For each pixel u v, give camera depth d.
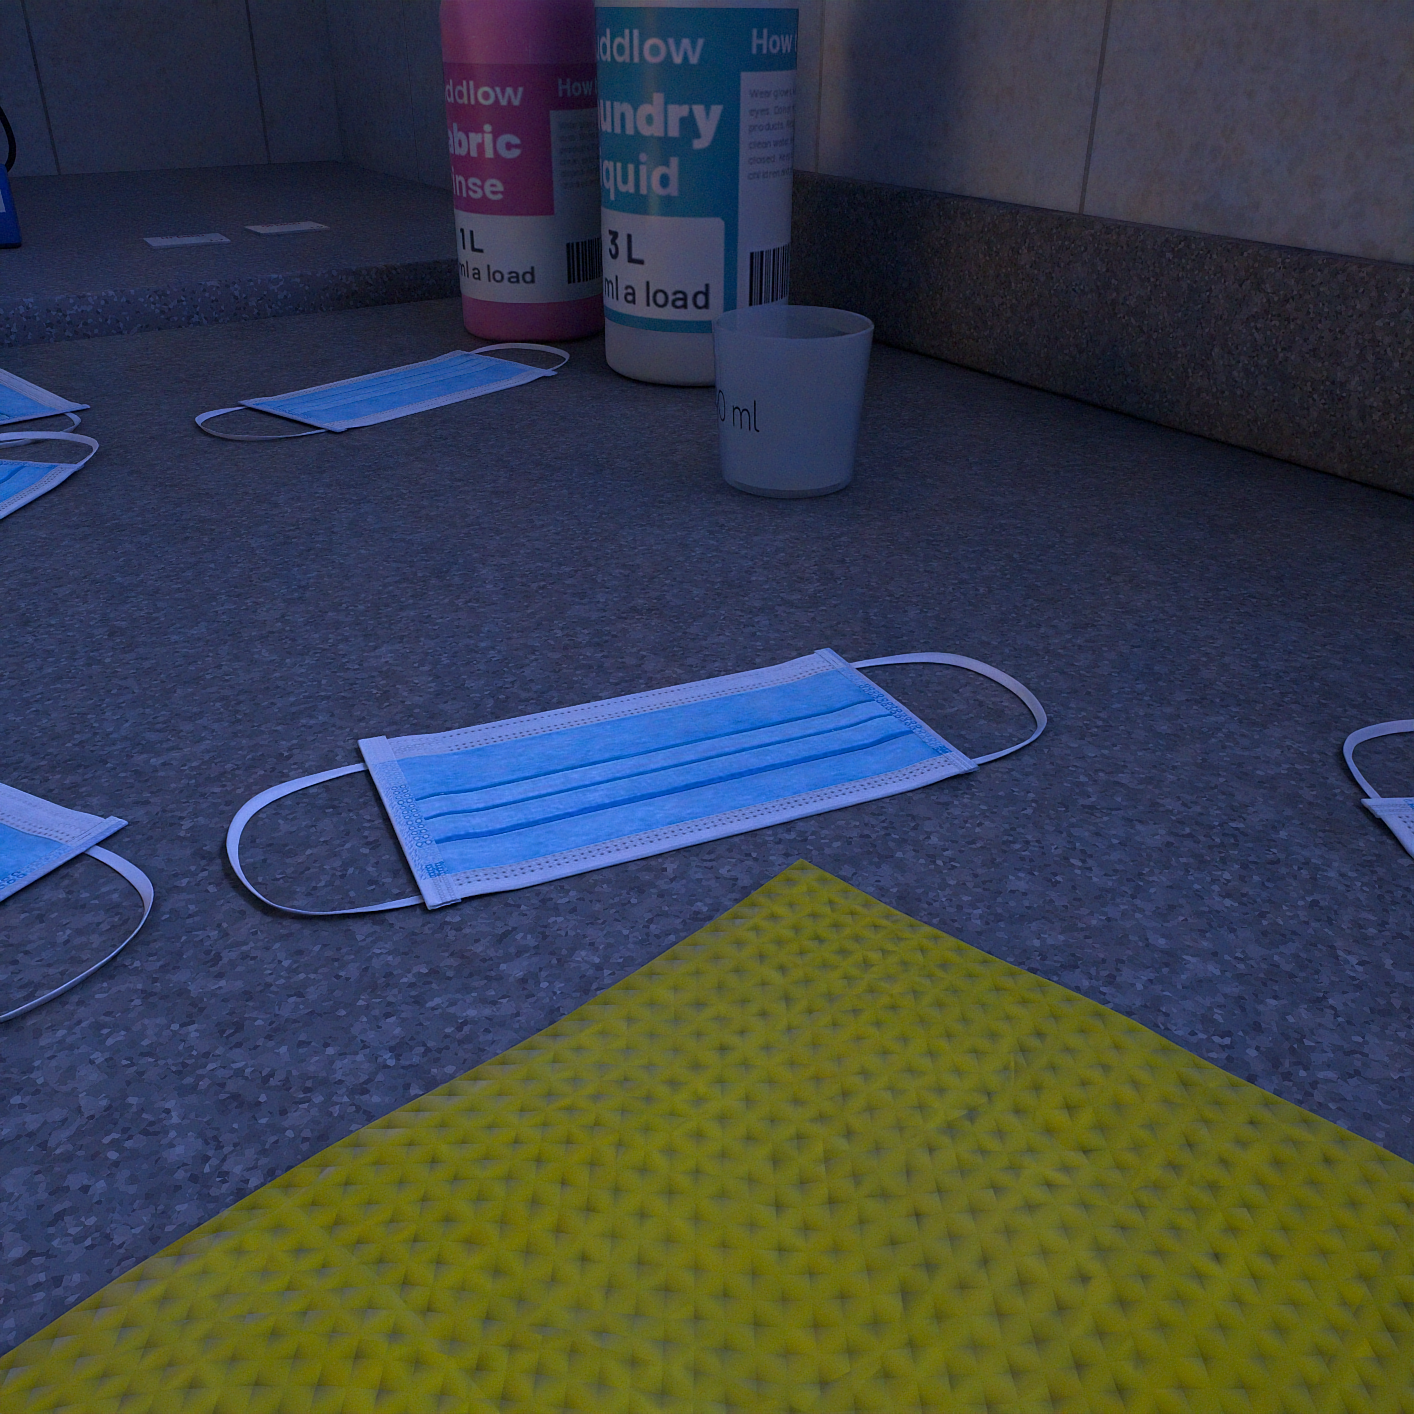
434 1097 0.213
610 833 0.285
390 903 0.262
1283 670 0.360
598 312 0.716
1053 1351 0.172
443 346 0.697
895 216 0.674
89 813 0.292
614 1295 0.181
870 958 0.244
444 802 0.292
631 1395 0.166
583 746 0.317
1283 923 0.260
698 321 0.605
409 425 0.565
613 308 0.625
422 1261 0.184
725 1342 0.174
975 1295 0.179
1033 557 0.433
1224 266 0.525
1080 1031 0.227
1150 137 0.563
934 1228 0.188
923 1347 0.172
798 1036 0.226
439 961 0.248
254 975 0.244
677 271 0.595
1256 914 0.262
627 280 0.609
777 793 0.300
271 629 0.379
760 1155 0.203
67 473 0.493
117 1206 0.197
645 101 0.566
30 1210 0.196
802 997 0.235
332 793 0.300
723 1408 0.166
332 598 0.399
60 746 0.318
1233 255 0.521
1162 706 0.341
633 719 0.331
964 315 0.652
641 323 0.614
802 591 0.406
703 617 0.389
